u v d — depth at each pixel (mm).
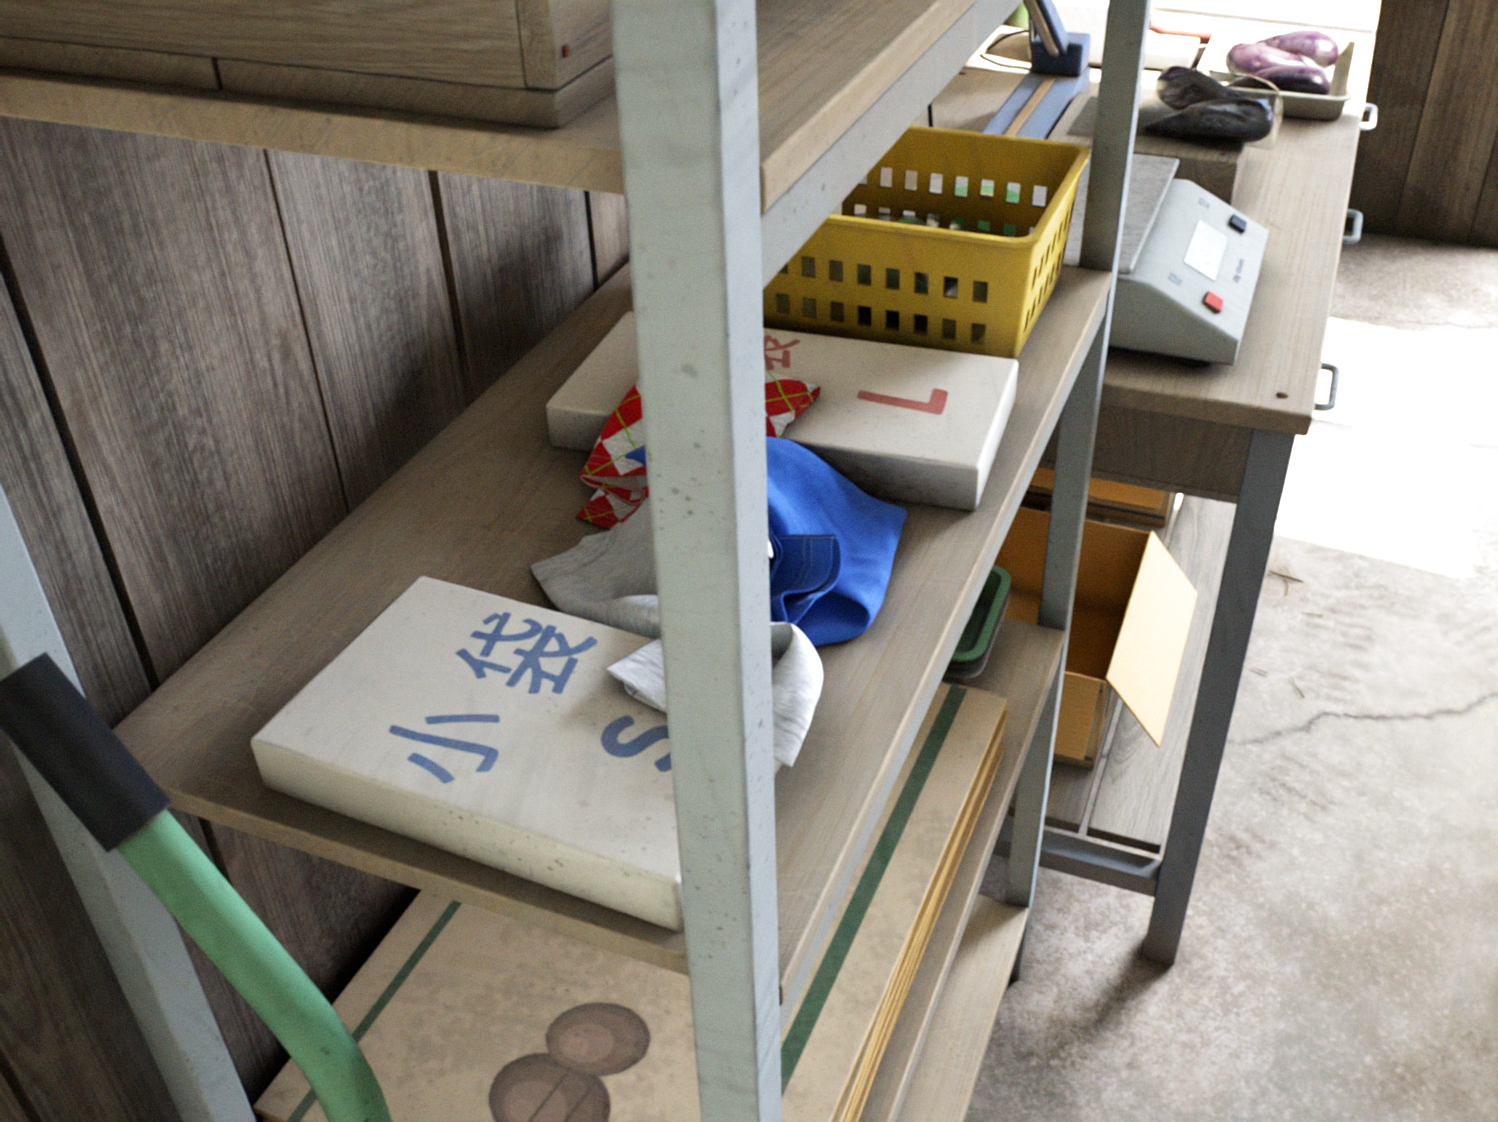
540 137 429
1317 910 1831
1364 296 3263
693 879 550
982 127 1929
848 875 711
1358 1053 1658
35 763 555
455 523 920
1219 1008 1716
